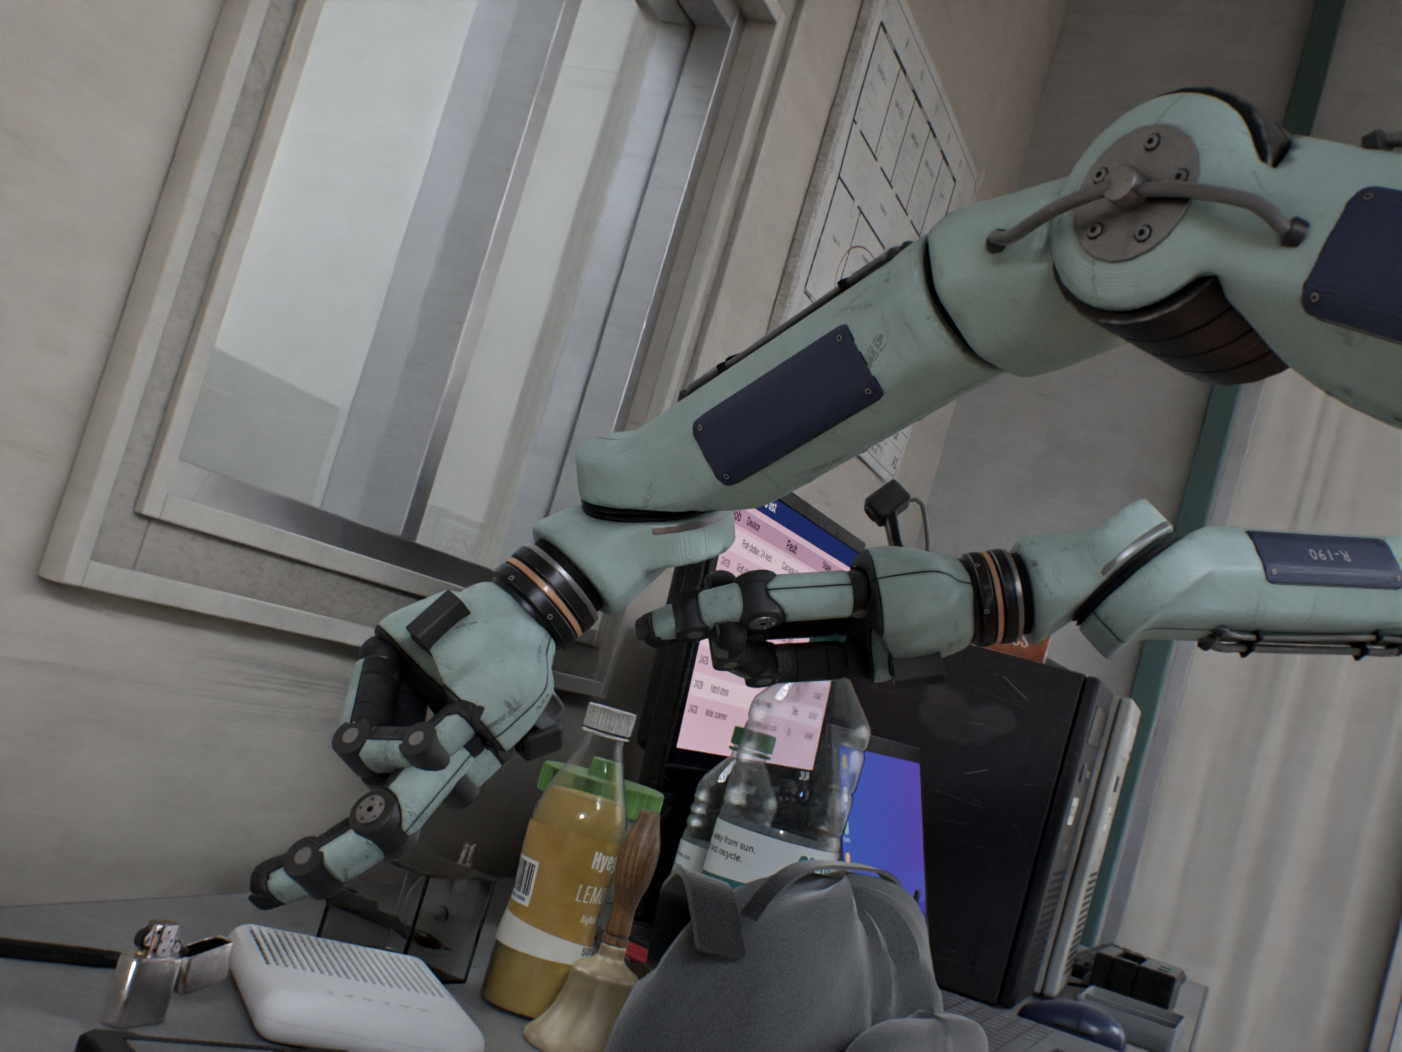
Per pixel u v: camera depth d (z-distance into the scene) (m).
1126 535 0.974
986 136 2.905
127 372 1.005
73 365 0.989
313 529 1.301
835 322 0.774
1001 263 0.691
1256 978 2.862
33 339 0.954
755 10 1.822
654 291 1.798
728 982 0.791
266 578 1.203
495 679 0.834
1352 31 3.051
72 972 0.885
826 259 2.236
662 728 1.344
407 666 0.884
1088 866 1.872
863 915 0.877
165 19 0.990
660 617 0.967
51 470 0.993
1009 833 1.703
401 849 0.820
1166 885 2.939
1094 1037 1.625
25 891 1.062
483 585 0.876
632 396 1.810
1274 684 2.937
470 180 1.466
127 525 1.050
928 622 0.963
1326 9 3.030
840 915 0.835
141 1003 0.819
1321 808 2.875
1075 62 3.222
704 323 1.860
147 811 1.159
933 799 1.736
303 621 1.244
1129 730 1.904
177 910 1.099
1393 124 2.997
